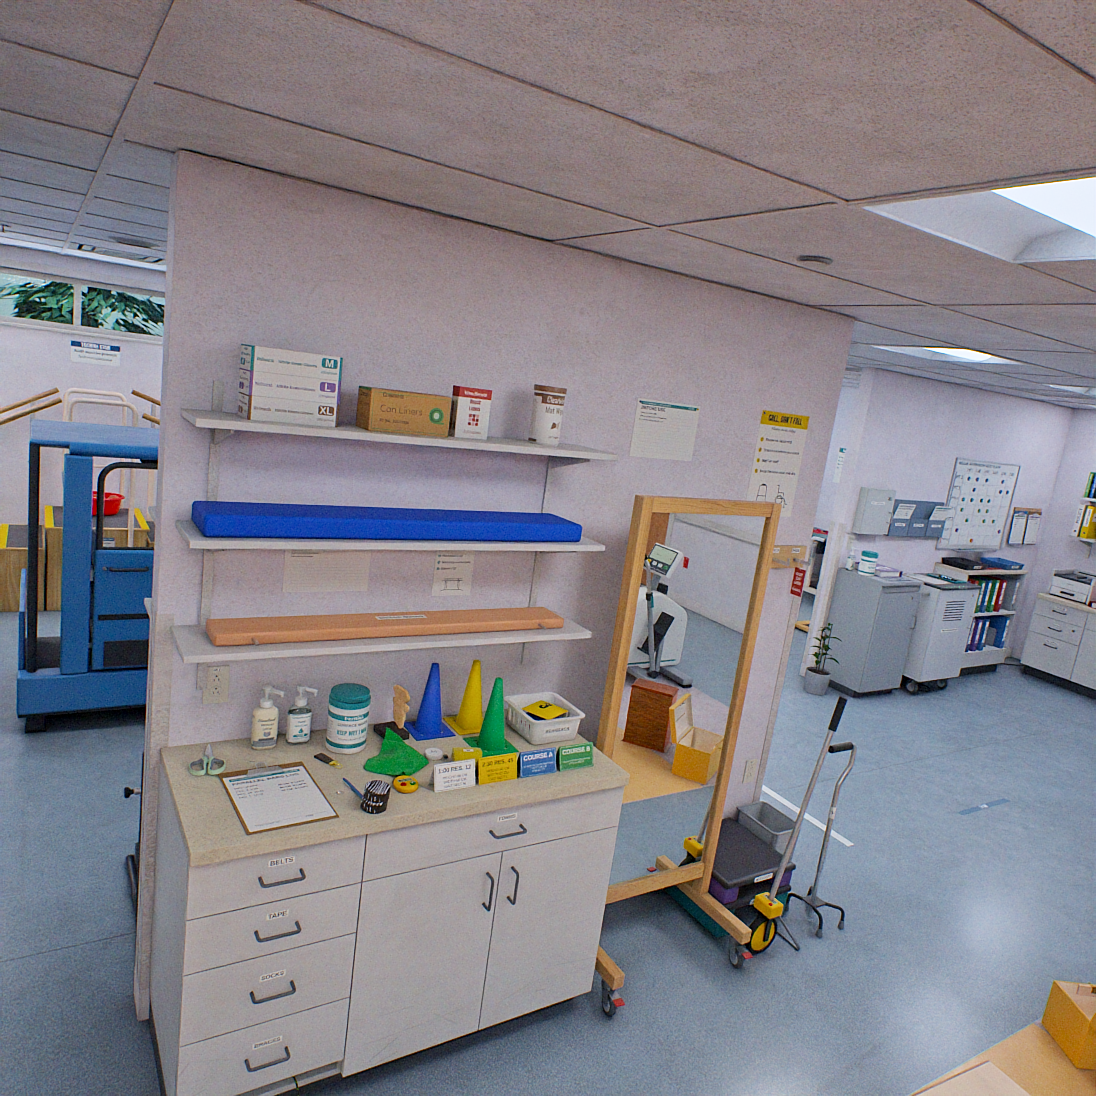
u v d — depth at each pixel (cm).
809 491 352.7
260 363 206.5
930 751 548.2
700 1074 258.4
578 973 268.3
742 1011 287.9
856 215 175.4
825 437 350.0
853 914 354.0
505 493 273.6
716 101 120.8
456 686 281.4
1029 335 323.7
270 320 222.2
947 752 550.6
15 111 187.4
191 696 234.8
